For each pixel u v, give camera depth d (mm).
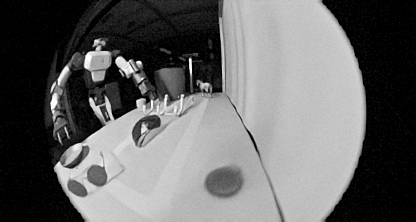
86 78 334
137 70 433
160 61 5446
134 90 3444
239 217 79
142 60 3744
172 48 4072
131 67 441
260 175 149
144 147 243
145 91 467
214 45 4226
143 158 201
